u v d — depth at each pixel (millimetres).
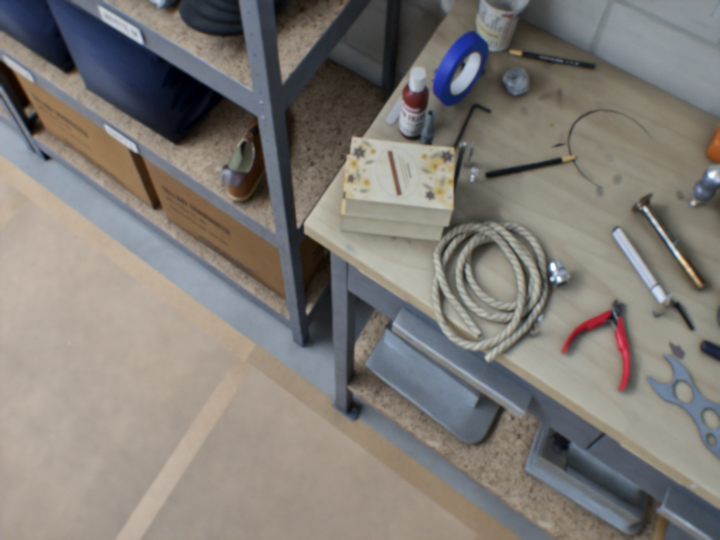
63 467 1728
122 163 1848
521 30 1253
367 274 1026
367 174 983
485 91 1177
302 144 1568
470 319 953
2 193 2129
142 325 1924
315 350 1901
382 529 1676
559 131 1138
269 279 1794
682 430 895
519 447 1562
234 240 1743
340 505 1701
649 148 1125
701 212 1065
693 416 900
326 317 1951
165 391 1832
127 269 2008
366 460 1756
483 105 1162
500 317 955
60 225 2077
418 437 1569
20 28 1623
